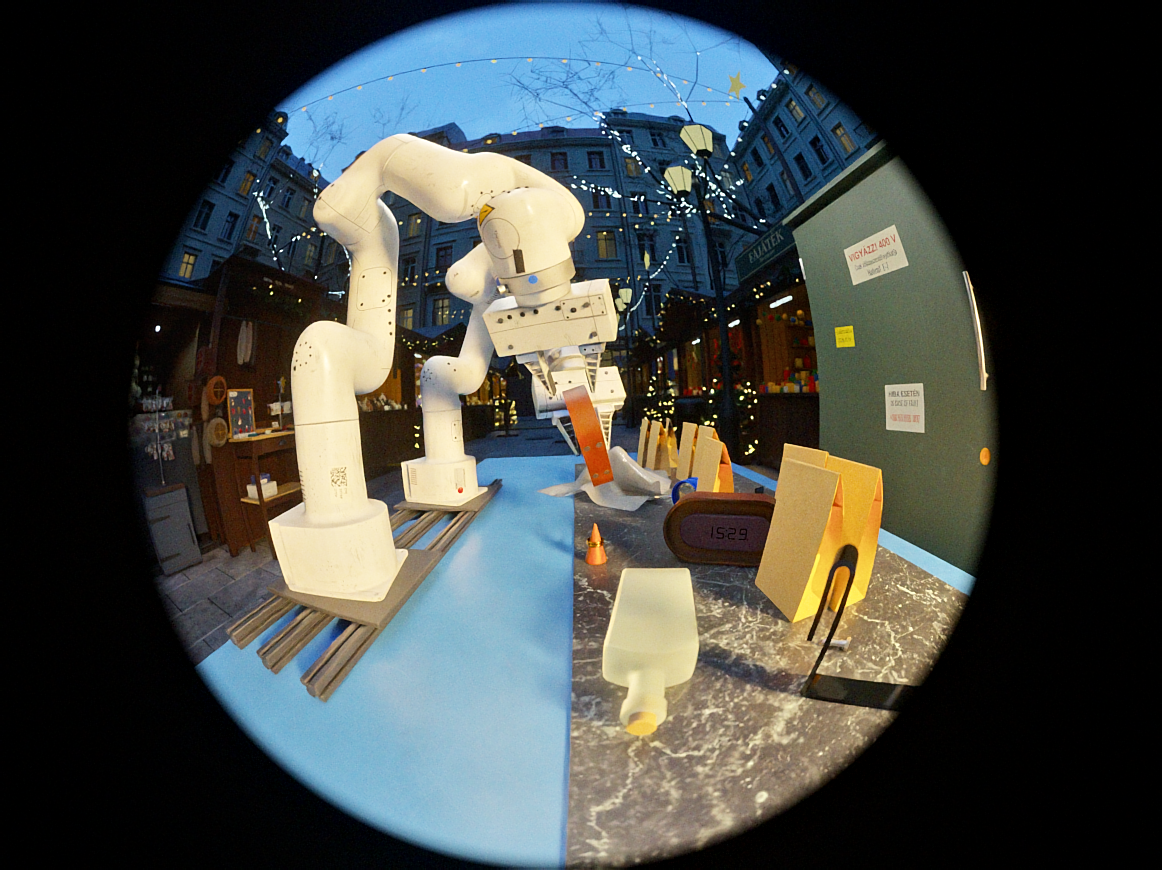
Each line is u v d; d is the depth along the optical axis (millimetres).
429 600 335
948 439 250
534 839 63
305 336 266
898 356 378
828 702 114
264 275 1751
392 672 206
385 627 268
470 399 11646
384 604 273
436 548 436
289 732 89
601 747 142
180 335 1629
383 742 123
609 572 398
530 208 262
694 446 798
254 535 1763
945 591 130
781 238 2179
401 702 172
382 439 5344
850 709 94
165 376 1667
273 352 2595
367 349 344
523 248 285
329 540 268
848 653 153
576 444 505
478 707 182
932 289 230
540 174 304
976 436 176
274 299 2052
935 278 213
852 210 375
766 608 267
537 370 427
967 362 183
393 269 402
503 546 498
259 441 1618
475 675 219
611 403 540
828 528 234
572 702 189
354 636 219
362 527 294
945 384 249
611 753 135
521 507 697
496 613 318
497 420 13347
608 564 421
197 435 1297
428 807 76
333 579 269
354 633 223
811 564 228
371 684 183
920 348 306
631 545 475
